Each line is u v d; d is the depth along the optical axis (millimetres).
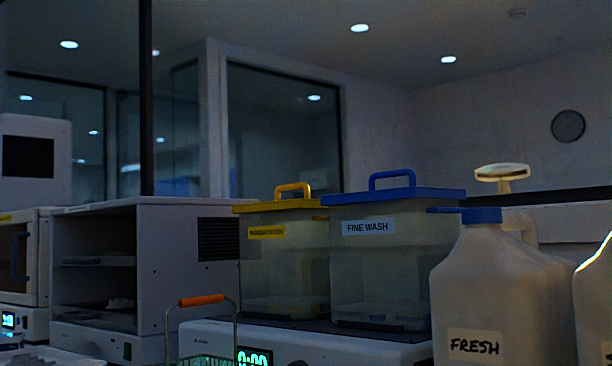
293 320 988
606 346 527
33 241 1463
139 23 2064
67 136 2107
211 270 1198
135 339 1085
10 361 1200
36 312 1450
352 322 877
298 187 1078
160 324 1104
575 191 986
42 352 1295
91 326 1243
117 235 1495
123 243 1504
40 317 1456
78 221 1427
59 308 1324
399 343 753
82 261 1175
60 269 1385
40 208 1487
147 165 1992
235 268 1242
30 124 2019
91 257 1223
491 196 1093
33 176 2005
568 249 934
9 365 1184
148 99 2020
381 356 718
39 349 1301
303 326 916
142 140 2012
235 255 1244
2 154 1941
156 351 1092
